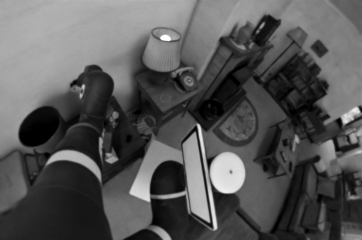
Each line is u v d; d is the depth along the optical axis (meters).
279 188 1.532
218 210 0.650
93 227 0.056
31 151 0.489
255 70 2.905
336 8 0.823
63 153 0.106
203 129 1.593
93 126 0.240
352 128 3.017
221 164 0.213
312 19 1.291
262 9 0.750
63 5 0.224
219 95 1.648
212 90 1.403
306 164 1.548
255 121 2.007
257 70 2.876
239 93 2.158
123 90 0.978
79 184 0.083
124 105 1.158
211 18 0.705
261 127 2.009
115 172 0.860
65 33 0.319
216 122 1.716
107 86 0.309
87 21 0.361
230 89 1.469
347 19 0.777
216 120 1.675
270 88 2.624
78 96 0.643
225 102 1.725
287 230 0.911
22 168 0.301
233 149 1.599
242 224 0.740
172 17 0.697
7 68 0.175
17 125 0.323
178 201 0.349
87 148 0.144
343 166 2.550
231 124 1.780
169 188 0.360
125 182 1.019
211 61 1.014
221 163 0.214
